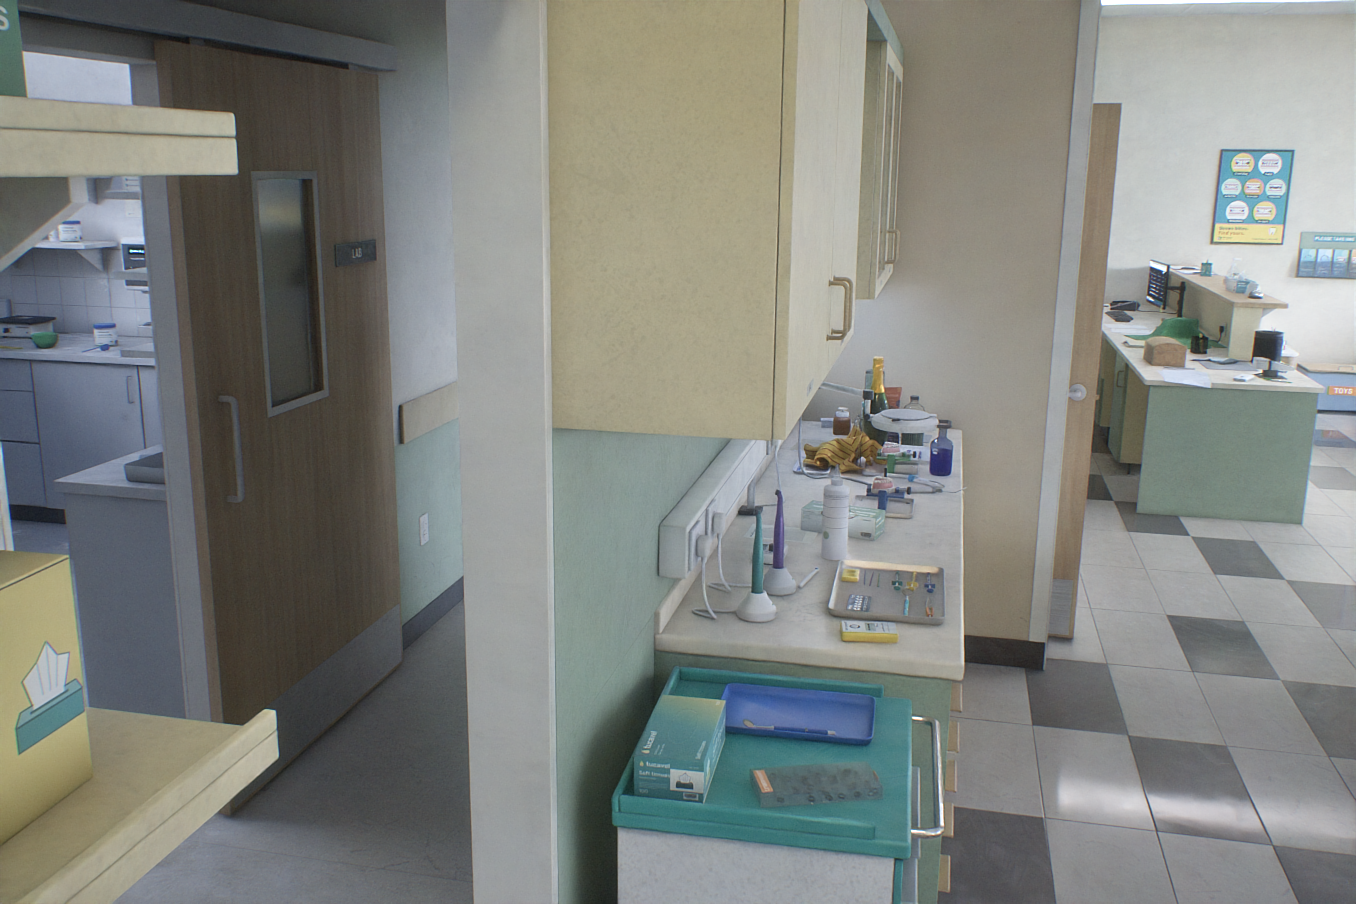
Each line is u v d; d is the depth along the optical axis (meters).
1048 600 4.467
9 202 0.542
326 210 3.756
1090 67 4.041
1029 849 3.335
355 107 3.895
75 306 6.499
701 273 1.633
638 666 2.330
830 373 4.468
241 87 3.274
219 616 3.325
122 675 3.682
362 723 4.038
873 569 2.851
